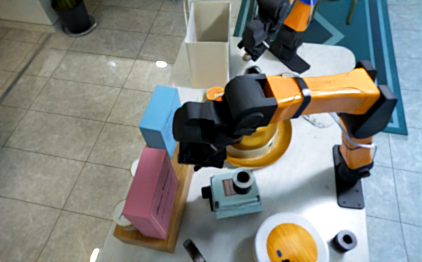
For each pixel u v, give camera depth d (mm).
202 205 849
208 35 1140
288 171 890
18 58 2382
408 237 1460
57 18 2507
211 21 1085
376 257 1419
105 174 1758
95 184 1727
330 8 2454
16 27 2582
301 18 981
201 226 817
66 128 1966
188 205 852
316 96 453
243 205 704
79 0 2402
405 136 1757
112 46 2389
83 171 1779
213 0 2638
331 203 828
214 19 1077
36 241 1569
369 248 1441
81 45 2420
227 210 714
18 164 1837
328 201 832
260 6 855
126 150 1840
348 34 2269
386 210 1534
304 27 1017
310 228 699
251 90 440
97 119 1990
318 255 666
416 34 2220
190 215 836
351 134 563
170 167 687
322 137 946
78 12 2344
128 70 2228
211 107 469
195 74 1032
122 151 1838
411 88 1952
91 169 1783
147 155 634
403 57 2106
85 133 1933
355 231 784
